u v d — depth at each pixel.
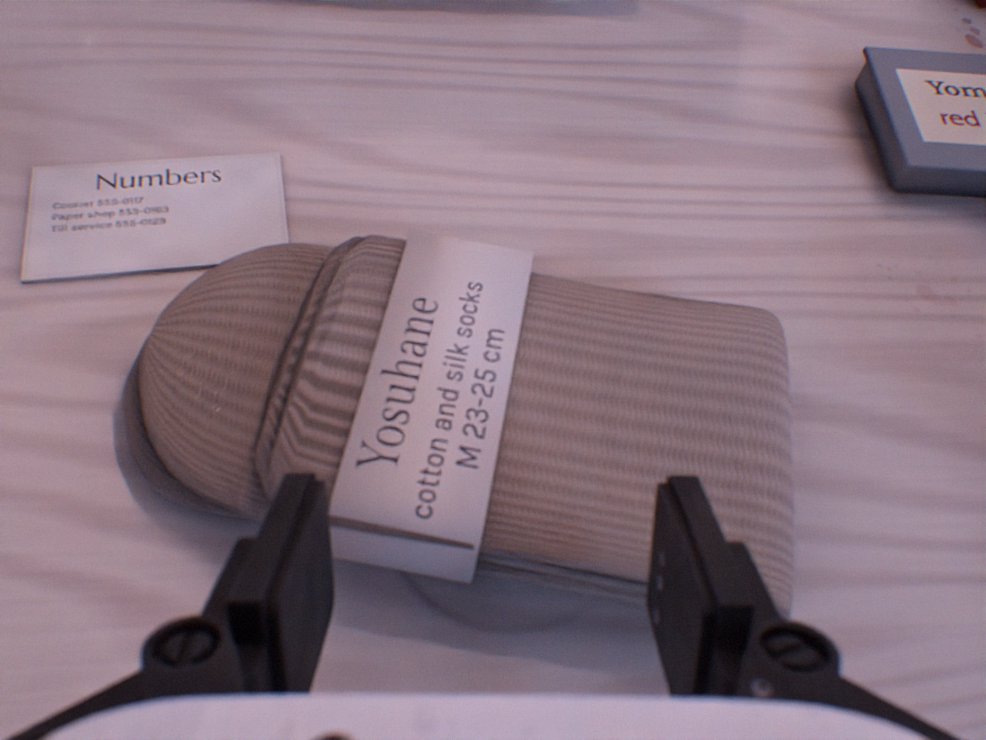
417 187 0.280
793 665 0.116
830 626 0.213
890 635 0.213
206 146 0.280
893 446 0.243
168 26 0.310
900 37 0.350
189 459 0.204
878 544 0.227
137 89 0.291
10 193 0.261
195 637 0.121
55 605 0.198
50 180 0.264
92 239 0.253
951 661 0.211
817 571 0.221
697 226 0.282
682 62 0.328
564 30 0.332
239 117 0.289
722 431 0.205
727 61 0.331
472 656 0.201
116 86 0.291
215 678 0.112
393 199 0.276
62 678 0.190
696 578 0.130
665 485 0.156
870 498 0.234
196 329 0.223
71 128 0.278
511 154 0.292
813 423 0.245
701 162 0.299
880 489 0.236
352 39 0.316
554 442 0.199
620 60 0.325
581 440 0.200
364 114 0.296
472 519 0.186
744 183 0.296
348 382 0.202
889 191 0.300
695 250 0.277
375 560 0.199
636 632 0.207
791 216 0.289
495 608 0.207
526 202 0.281
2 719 0.184
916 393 0.254
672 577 0.145
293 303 0.230
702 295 0.267
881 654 0.211
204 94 0.293
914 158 0.288
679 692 0.140
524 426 0.200
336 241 0.264
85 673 0.191
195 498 0.208
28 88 0.286
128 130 0.280
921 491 0.236
